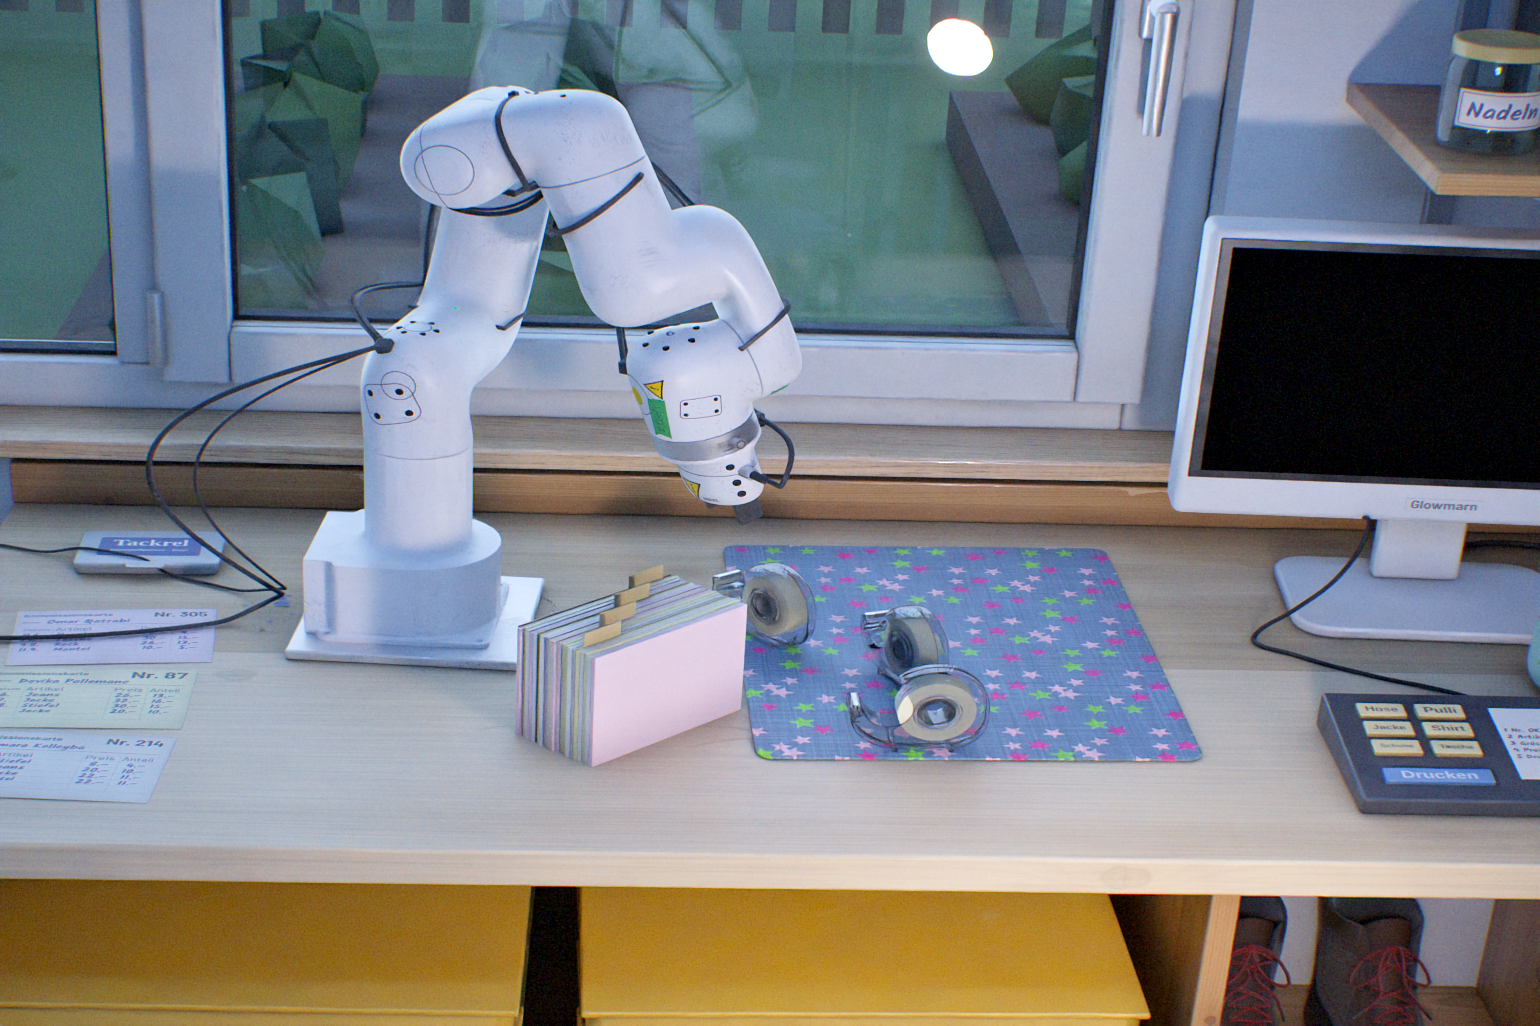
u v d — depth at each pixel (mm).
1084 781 2096
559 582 2396
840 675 2242
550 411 2574
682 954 2163
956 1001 2116
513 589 2357
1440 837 2037
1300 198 2443
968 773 2100
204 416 2547
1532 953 2682
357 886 2239
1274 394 2309
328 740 2109
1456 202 2450
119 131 2430
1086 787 2087
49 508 2503
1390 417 2318
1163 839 2017
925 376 2547
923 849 1990
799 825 2016
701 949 2171
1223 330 2282
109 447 2483
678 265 2086
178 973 2110
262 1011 2074
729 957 2162
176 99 2396
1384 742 2113
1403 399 2310
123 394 2550
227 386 2550
